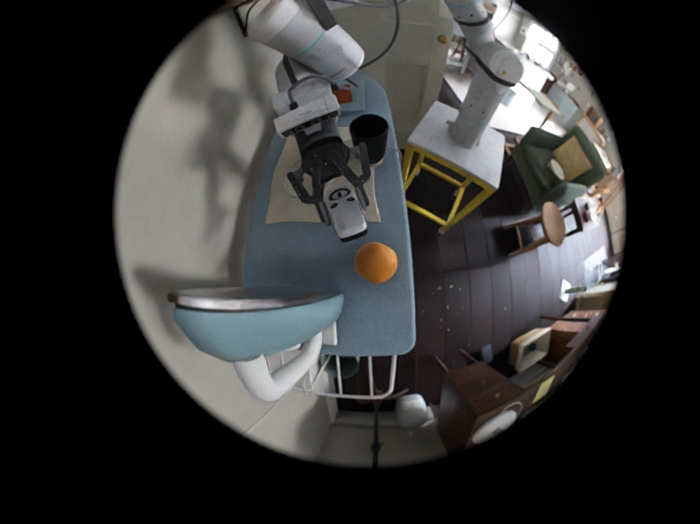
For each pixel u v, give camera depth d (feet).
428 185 4.430
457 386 1.480
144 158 0.308
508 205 4.098
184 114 0.539
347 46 0.650
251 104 1.277
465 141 1.865
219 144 0.964
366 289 0.972
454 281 3.521
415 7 1.263
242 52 0.854
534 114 5.973
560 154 2.725
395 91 3.092
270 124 1.709
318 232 1.113
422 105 3.328
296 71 0.736
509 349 2.619
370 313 0.917
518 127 5.373
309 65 0.702
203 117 0.726
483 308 3.197
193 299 0.188
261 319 0.335
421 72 2.561
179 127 0.531
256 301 0.333
